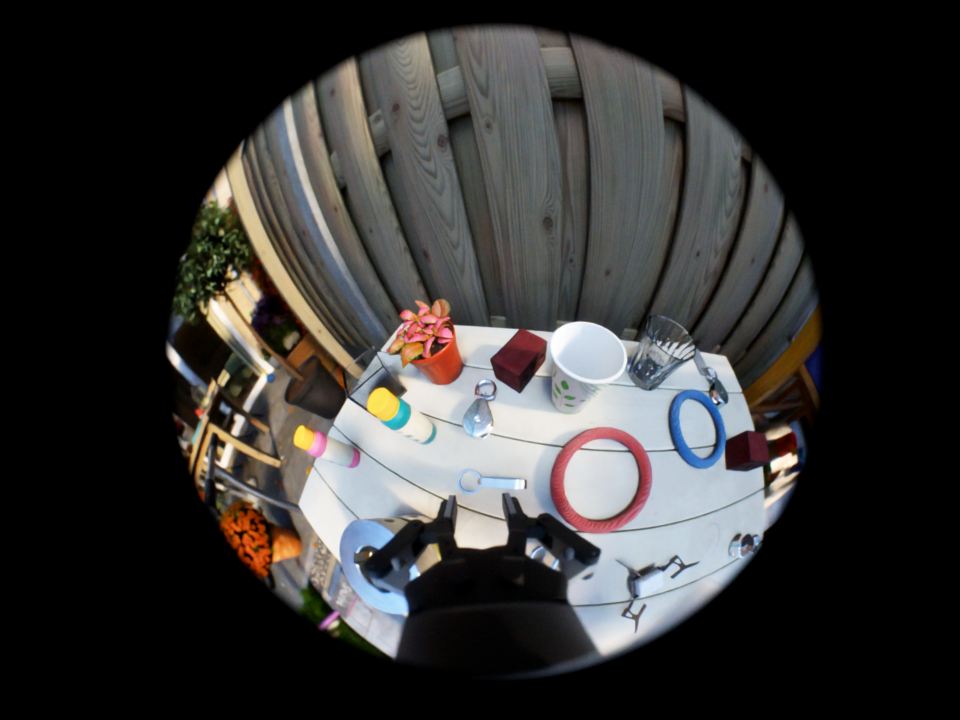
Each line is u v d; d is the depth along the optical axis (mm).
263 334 615
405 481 182
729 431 109
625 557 75
